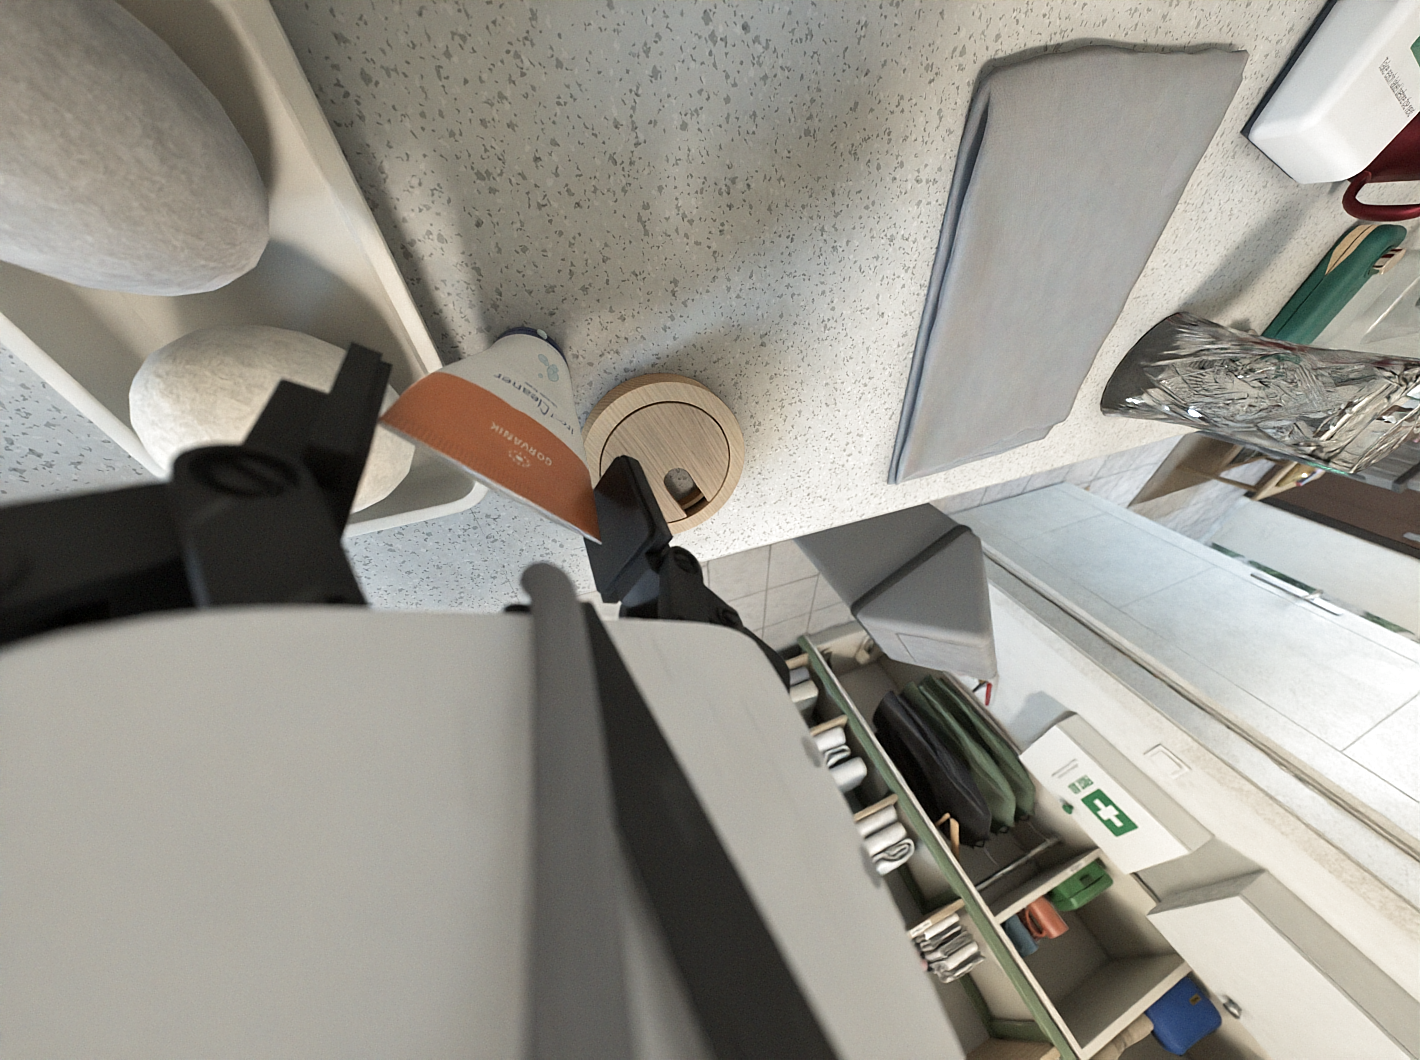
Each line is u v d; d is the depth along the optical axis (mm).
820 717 2271
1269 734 1106
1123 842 1279
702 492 241
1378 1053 853
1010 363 285
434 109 130
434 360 146
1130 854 1267
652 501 114
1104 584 1585
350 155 129
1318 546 3251
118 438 129
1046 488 2180
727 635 83
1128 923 1409
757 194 175
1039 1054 1090
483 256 155
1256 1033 1045
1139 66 191
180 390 104
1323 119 220
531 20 126
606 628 60
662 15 135
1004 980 1288
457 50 125
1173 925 1174
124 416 128
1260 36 214
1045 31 177
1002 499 2112
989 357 276
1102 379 346
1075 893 1364
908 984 50
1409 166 273
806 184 180
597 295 177
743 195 174
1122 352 333
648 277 179
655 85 144
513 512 224
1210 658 1304
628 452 208
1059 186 214
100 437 148
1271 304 370
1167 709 1202
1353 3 206
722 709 63
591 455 202
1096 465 2258
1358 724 1122
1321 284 357
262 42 96
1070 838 1549
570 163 149
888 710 2002
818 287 210
